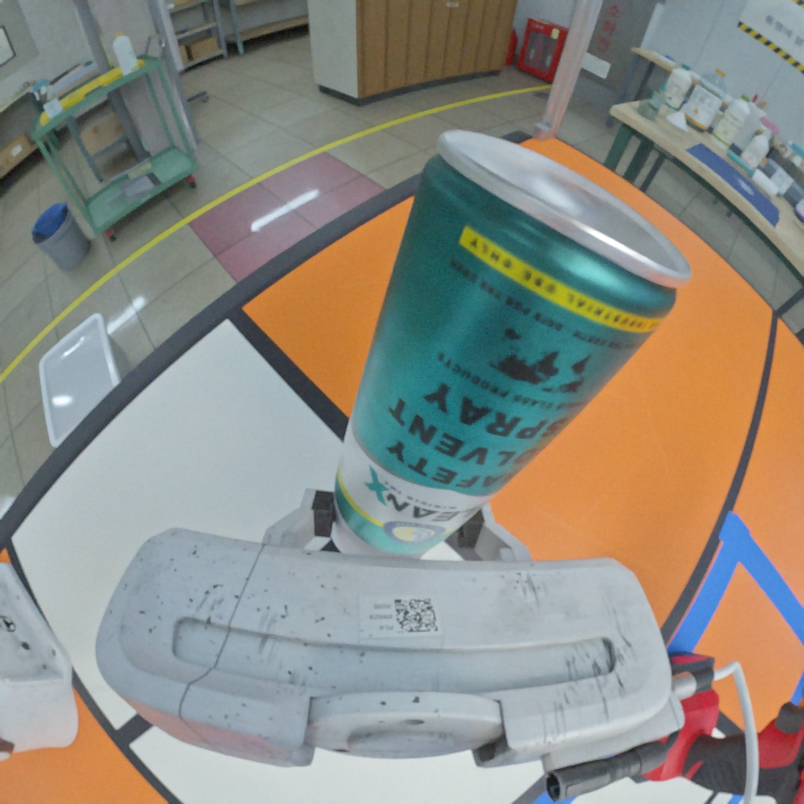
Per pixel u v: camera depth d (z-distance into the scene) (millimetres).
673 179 2063
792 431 356
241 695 68
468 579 124
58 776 149
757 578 280
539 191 84
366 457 114
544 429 80
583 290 51
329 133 1915
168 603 94
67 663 213
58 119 818
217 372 347
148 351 1284
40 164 2070
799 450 345
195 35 2523
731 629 260
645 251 73
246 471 312
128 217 1610
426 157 1825
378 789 208
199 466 311
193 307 1368
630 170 1206
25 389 1187
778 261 1875
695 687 89
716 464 333
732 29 1069
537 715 77
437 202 58
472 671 93
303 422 332
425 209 62
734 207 728
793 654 234
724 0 906
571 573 128
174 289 1404
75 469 298
